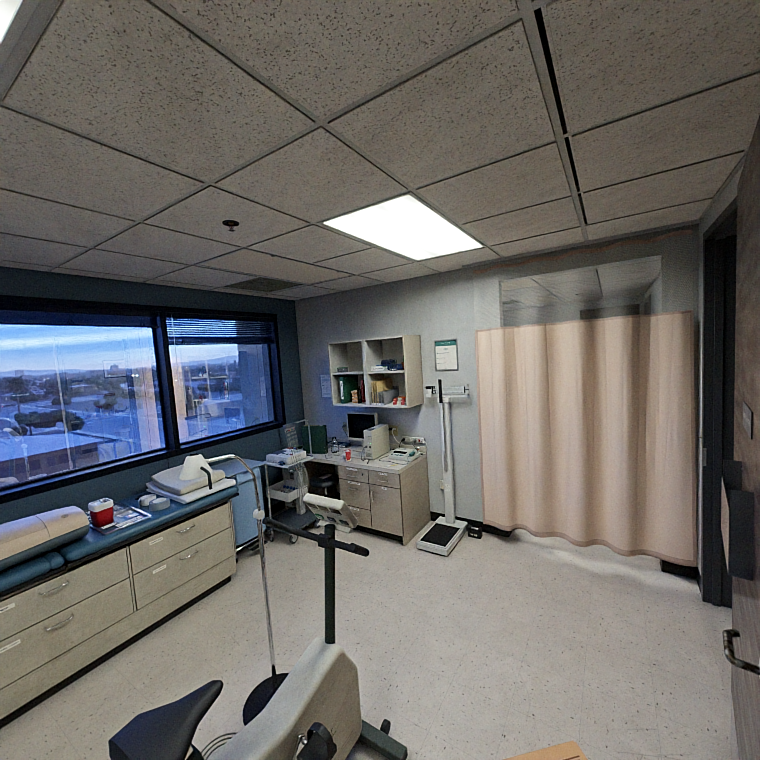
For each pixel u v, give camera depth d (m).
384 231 2.186
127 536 2.292
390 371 3.527
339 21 0.787
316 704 1.378
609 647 2.114
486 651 2.141
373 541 3.470
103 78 0.899
